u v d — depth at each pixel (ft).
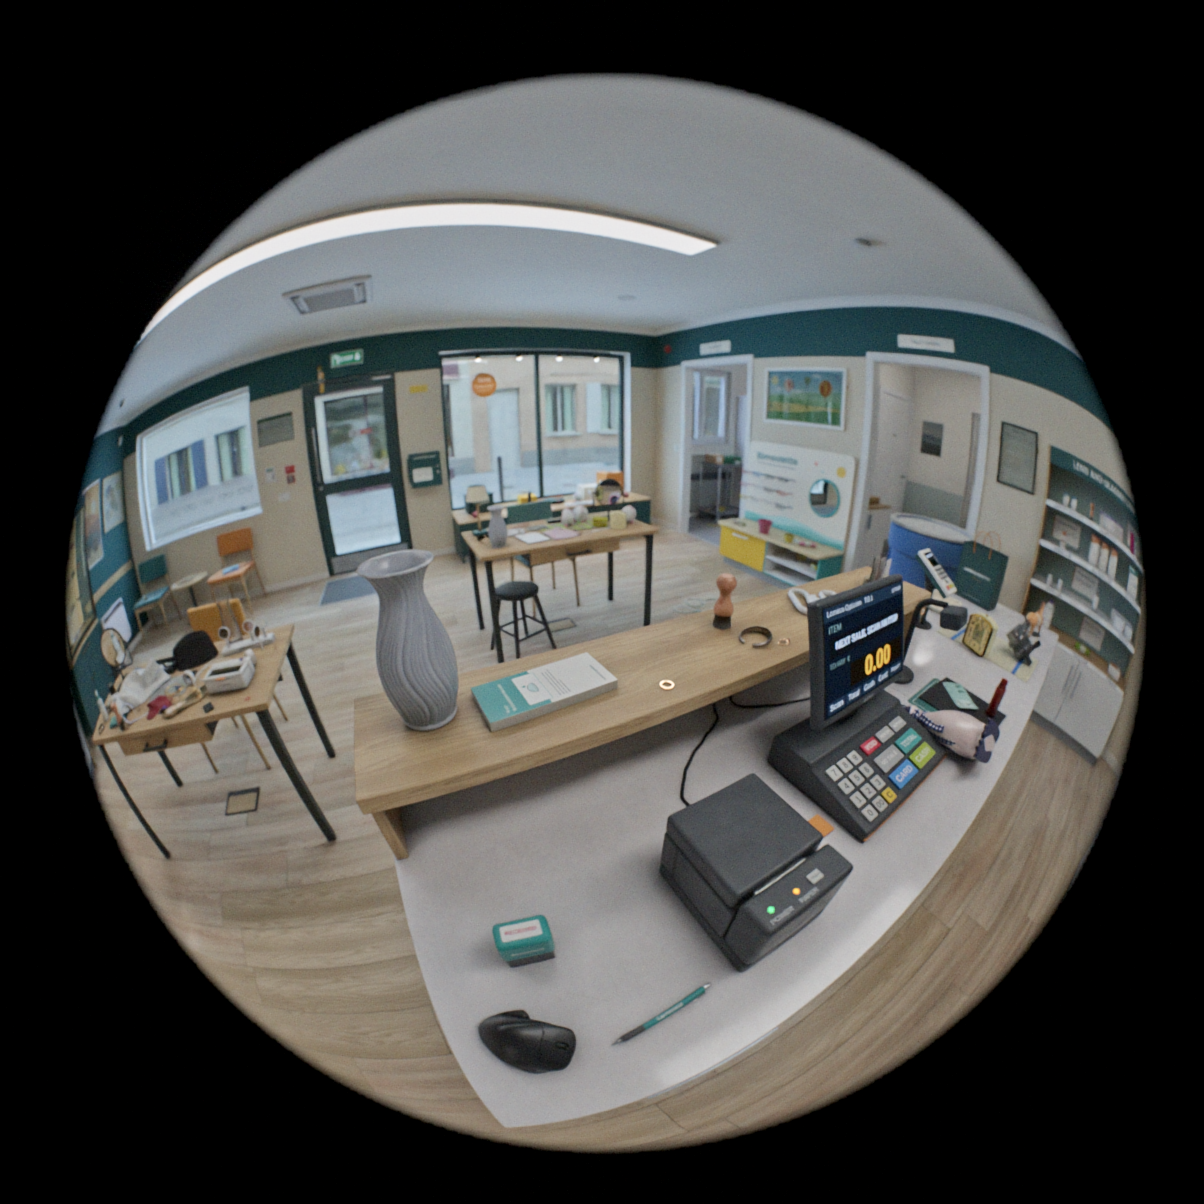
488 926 1.516
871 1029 2.226
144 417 7.649
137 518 9.036
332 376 11.671
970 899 3.326
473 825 2.029
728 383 19.380
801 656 2.532
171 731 3.114
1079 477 4.496
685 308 12.346
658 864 1.833
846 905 1.493
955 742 2.129
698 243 6.541
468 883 1.711
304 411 11.740
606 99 1.901
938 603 2.691
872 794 1.932
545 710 2.045
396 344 12.285
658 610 11.406
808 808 2.064
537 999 1.217
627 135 2.870
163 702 3.338
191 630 10.363
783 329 10.933
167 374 6.391
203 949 2.118
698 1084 2.163
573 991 1.259
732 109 1.808
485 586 13.089
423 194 3.901
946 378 12.043
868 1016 2.426
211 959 2.056
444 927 1.484
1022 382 5.186
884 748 2.207
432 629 1.783
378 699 2.120
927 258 4.369
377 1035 2.378
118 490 7.552
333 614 11.395
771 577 12.992
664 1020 1.129
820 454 11.173
